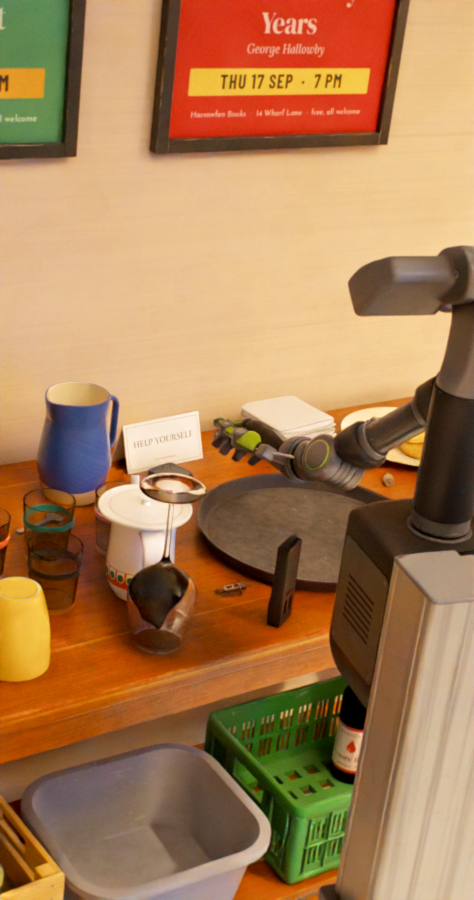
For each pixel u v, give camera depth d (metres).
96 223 2.185
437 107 2.475
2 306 2.153
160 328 2.337
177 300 2.333
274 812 2.394
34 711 1.671
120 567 1.884
